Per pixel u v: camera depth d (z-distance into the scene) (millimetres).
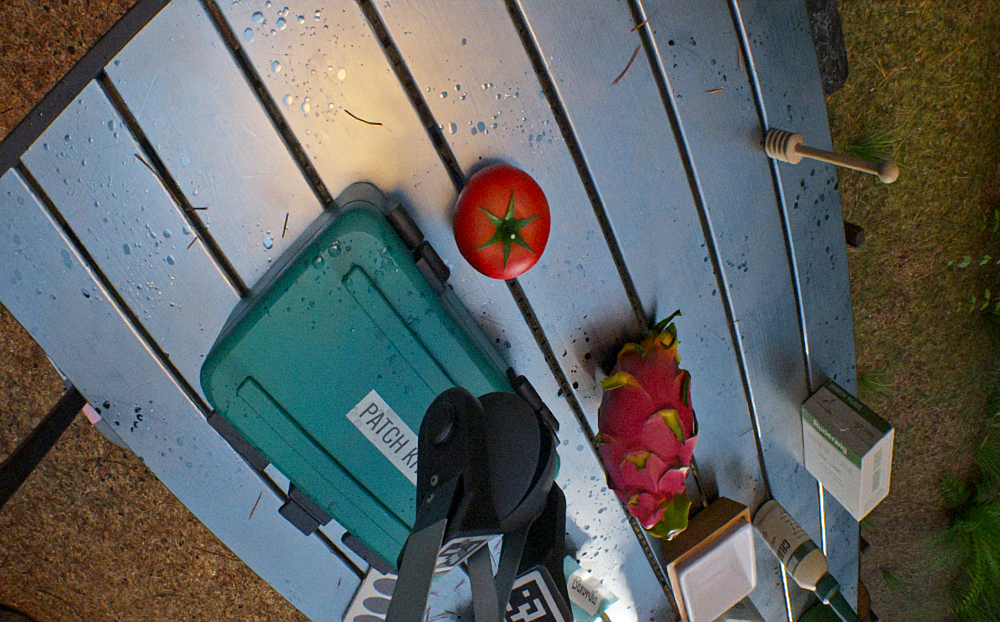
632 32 287
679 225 342
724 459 444
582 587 424
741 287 376
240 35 236
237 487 329
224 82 242
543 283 332
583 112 298
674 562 423
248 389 230
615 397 330
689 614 444
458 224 269
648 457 303
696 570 458
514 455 137
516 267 274
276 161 264
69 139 227
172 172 250
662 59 297
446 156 1012
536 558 136
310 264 221
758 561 535
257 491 334
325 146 269
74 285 254
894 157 1147
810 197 364
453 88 275
